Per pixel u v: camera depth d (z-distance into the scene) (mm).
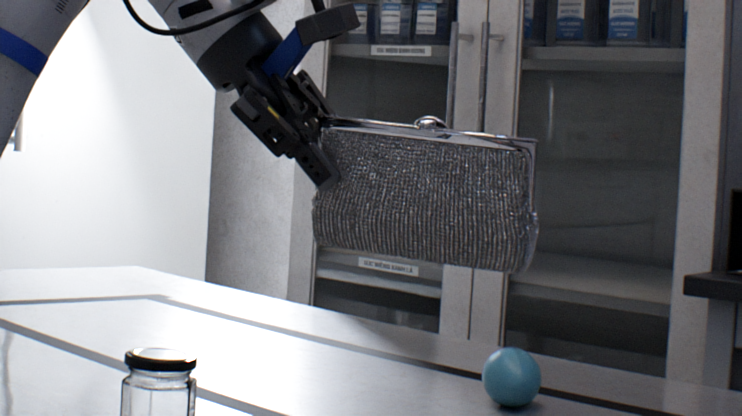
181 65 2914
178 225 2901
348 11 1147
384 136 1126
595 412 1311
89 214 2741
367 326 1793
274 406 1281
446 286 1978
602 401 1364
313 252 2195
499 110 1939
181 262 2905
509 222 1080
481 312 1925
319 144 1152
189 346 1567
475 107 1972
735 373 1546
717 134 1674
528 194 1085
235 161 3040
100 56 2768
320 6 1142
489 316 1913
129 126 2816
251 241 2976
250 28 1154
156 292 1980
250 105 1111
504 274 1906
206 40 1152
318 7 1142
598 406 1340
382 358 1566
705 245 1669
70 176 2711
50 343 1514
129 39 2819
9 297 1820
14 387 1272
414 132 1116
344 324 1799
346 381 1421
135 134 2826
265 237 2944
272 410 1262
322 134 1148
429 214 1100
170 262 2884
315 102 1185
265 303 1946
